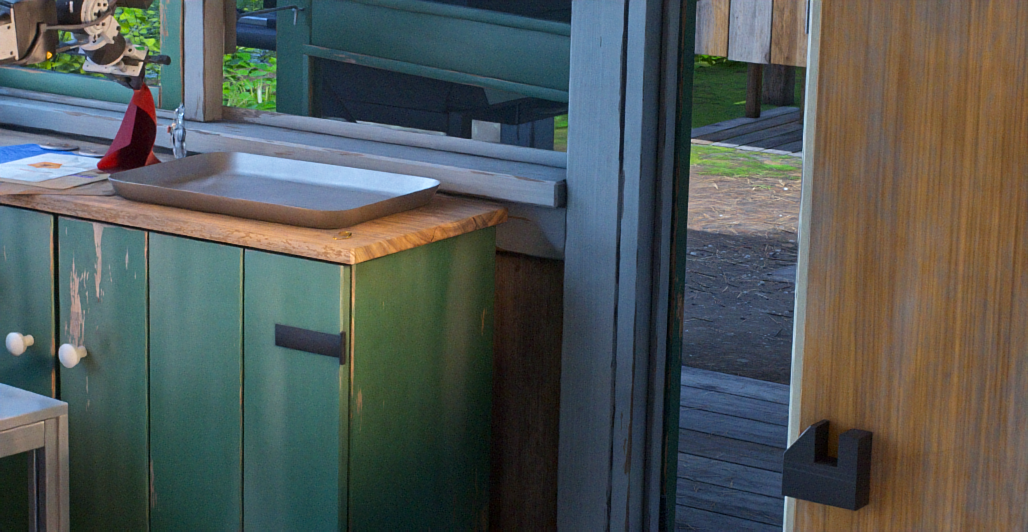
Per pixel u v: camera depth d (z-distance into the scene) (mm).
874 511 1364
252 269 3358
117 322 3507
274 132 3818
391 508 3441
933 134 1309
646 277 3486
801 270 1399
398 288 3382
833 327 1359
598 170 3469
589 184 3481
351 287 3300
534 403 3676
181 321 3442
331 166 3651
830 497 1358
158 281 3453
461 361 3534
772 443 5032
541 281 3634
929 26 1300
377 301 3346
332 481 3344
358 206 3509
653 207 3475
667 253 3526
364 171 3624
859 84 1327
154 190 3467
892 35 1312
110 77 3594
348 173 3635
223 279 3389
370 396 3363
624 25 3409
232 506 3448
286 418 3369
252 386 3393
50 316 3575
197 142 3826
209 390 3436
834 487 1356
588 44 3444
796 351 1409
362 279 3311
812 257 1359
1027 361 1301
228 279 3384
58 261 3566
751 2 8085
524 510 3718
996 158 1292
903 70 1312
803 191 1390
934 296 1324
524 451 3700
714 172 7886
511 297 3667
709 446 5000
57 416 3460
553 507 3689
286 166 3687
